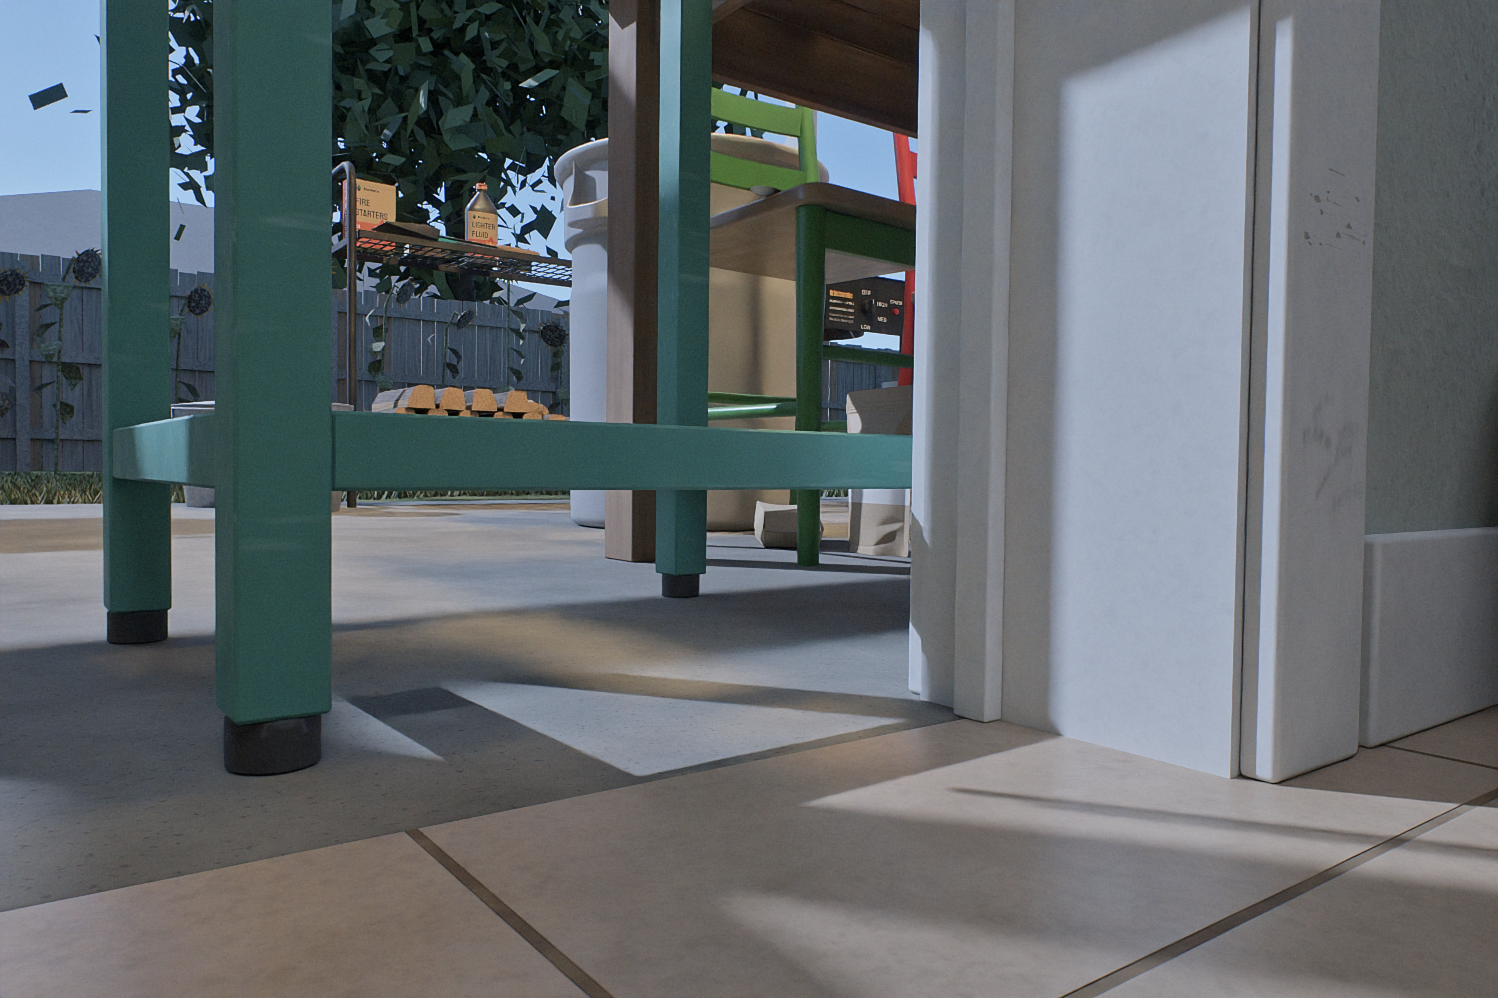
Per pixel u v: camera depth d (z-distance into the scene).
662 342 0.912
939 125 0.503
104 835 0.315
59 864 0.292
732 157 1.659
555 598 0.895
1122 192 0.422
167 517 0.653
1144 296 0.415
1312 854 0.311
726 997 0.223
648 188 1.237
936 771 0.392
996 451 0.466
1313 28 0.377
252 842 0.311
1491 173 0.525
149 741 0.421
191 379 9.215
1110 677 0.429
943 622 0.503
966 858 0.305
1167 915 0.267
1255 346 0.384
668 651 0.643
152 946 0.243
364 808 0.342
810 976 0.232
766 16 1.365
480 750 0.414
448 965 0.236
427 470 0.410
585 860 0.299
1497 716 0.494
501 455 0.430
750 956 0.242
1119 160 0.423
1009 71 0.463
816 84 1.420
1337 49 0.389
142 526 0.644
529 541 1.571
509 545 1.487
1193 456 0.398
